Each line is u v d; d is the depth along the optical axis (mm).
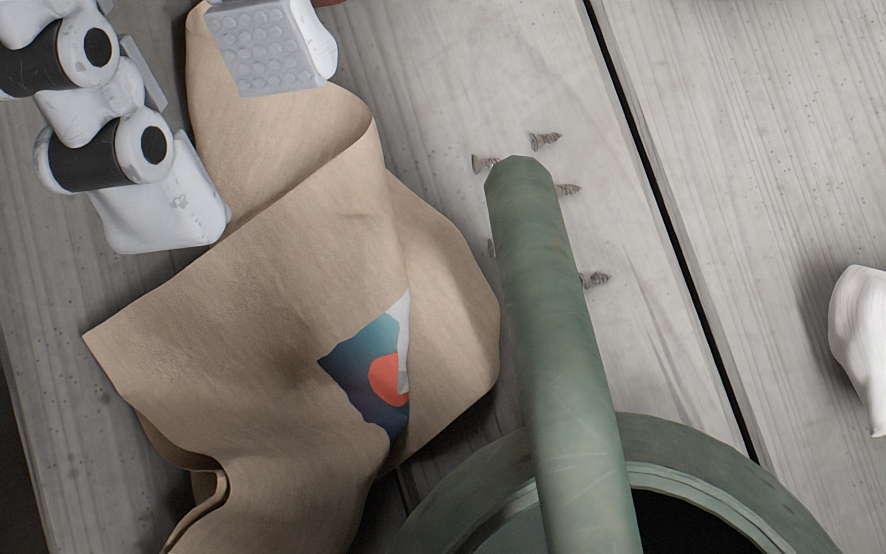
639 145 788
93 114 382
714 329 751
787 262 759
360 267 705
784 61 788
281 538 665
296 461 663
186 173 396
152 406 702
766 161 773
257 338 707
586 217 759
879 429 686
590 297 749
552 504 420
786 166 773
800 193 769
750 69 786
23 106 758
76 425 717
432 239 731
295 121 736
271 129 735
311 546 667
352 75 772
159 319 713
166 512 709
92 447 715
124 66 384
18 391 720
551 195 549
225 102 738
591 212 760
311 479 661
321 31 451
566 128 771
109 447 716
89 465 713
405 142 764
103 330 715
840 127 780
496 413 731
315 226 709
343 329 704
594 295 749
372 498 717
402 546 541
